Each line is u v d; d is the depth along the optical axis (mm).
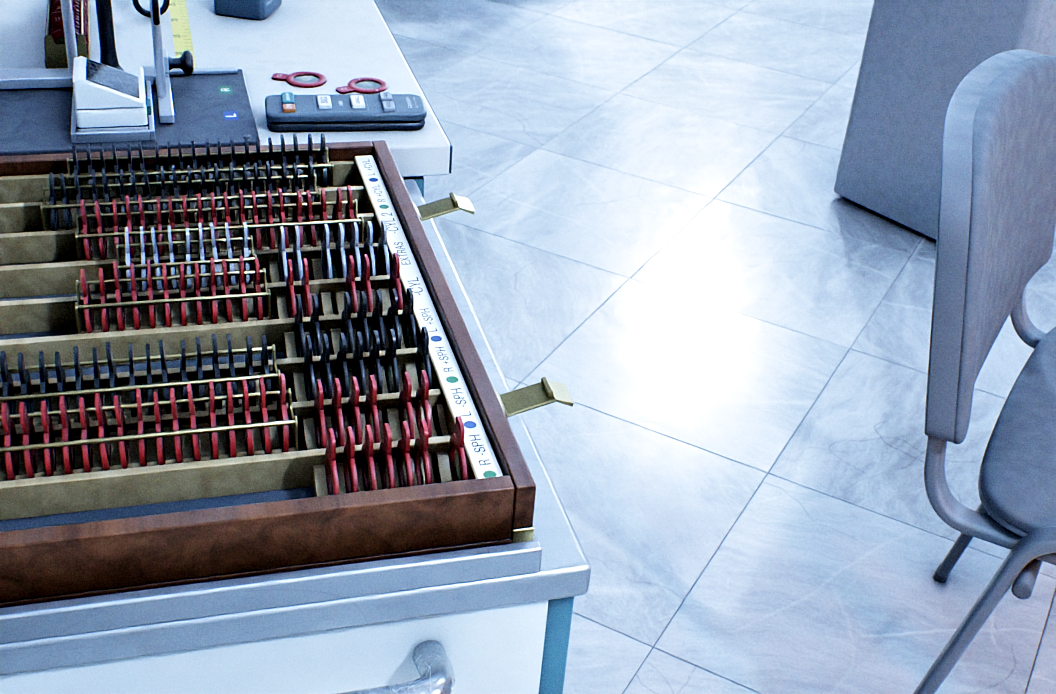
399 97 1171
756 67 3737
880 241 2844
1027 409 1472
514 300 2514
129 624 650
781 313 2545
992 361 2448
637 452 2125
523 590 710
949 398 1243
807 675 1731
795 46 3919
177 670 679
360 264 900
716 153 3189
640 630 1780
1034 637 1823
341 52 1309
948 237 1179
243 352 781
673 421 2207
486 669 741
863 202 2952
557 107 3370
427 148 1132
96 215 888
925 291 2664
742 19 4105
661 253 2723
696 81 3605
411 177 1153
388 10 3933
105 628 647
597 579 1860
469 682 742
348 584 674
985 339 1410
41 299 844
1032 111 1419
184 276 824
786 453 2153
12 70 1165
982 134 1229
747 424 2215
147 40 1299
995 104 1292
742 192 3008
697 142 3239
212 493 721
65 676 662
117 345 818
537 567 704
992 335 1458
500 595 707
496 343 2377
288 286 861
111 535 644
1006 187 1378
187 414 750
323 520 674
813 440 2190
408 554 701
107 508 708
